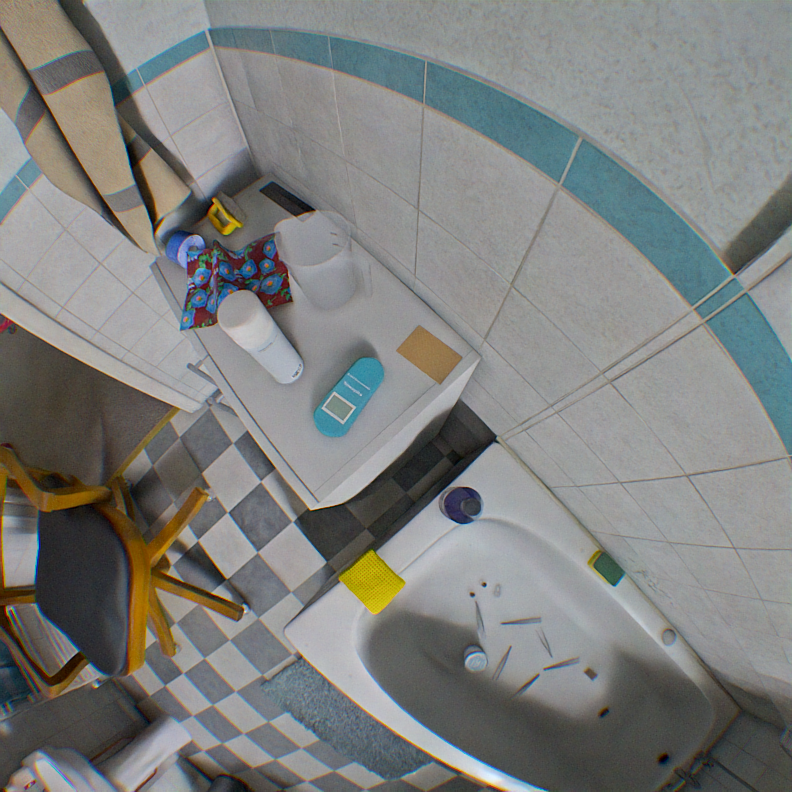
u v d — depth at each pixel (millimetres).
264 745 918
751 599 288
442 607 1031
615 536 610
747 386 190
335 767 904
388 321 580
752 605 289
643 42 91
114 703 774
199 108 477
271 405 538
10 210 259
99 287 607
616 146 171
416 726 586
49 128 194
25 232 326
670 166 150
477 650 943
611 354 317
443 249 429
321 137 423
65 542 597
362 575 687
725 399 218
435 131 275
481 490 752
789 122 55
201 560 1170
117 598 592
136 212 454
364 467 553
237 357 559
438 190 345
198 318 572
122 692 892
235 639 1084
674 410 284
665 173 157
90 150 283
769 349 154
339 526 1237
